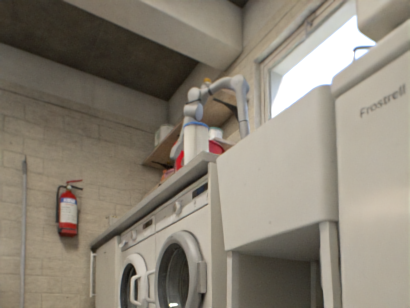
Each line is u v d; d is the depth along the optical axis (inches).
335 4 69.86
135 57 109.06
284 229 40.99
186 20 82.94
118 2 77.19
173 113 126.94
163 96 128.10
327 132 36.19
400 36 28.38
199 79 111.36
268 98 86.66
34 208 104.38
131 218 81.67
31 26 97.00
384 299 29.12
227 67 97.66
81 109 113.63
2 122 101.22
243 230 47.49
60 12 92.83
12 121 102.63
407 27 27.92
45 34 99.76
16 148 102.76
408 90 27.89
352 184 32.01
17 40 101.66
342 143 33.05
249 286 56.26
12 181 101.68
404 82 28.18
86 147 113.75
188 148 60.54
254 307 56.55
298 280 62.35
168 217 68.08
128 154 121.38
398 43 28.51
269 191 42.91
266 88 87.01
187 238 58.52
